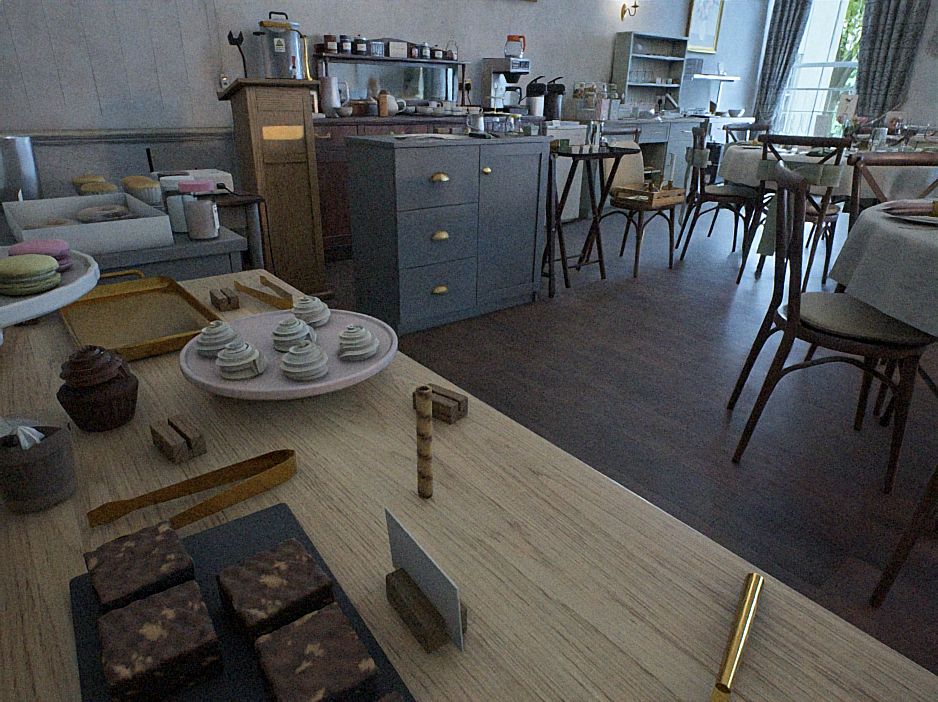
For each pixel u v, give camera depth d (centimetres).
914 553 151.3
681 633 35.1
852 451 195.0
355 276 301.0
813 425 210.3
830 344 166.3
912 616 132.7
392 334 66.4
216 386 54.2
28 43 309.9
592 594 37.8
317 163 372.0
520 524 43.8
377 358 61.2
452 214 274.2
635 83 576.3
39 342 73.7
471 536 42.6
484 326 295.4
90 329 76.9
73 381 52.5
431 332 286.8
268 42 355.8
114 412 54.2
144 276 92.6
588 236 377.6
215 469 49.6
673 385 237.9
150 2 336.2
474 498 46.6
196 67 360.7
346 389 63.4
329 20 400.0
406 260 266.6
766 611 36.7
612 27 562.1
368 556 40.5
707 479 179.4
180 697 30.0
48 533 42.1
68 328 72.5
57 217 113.4
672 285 365.5
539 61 521.5
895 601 136.6
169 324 79.0
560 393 229.9
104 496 46.1
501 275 307.6
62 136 329.4
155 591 34.0
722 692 29.6
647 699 31.2
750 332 293.6
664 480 178.5
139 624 30.8
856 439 202.0
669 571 39.7
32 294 44.3
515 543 42.0
